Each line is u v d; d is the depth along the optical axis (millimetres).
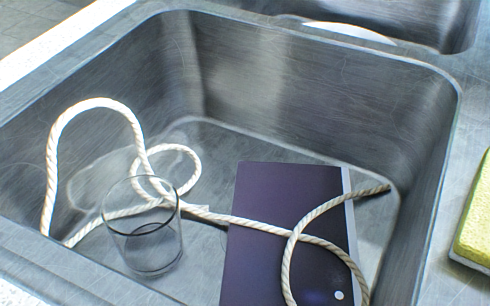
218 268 492
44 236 314
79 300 277
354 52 502
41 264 296
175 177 590
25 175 442
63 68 463
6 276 289
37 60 478
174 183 582
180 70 624
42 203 473
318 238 500
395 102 517
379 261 499
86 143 510
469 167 363
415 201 447
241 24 547
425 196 396
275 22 536
